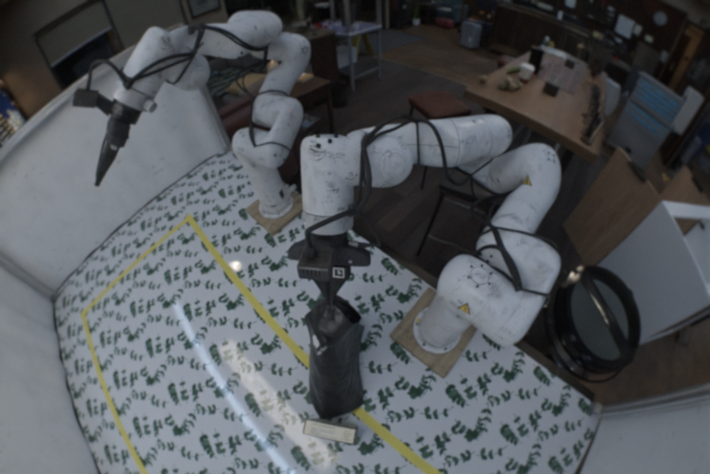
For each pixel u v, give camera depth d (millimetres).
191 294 763
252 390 594
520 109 1148
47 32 1370
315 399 534
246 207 960
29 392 372
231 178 1070
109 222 932
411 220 1928
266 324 697
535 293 346
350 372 535
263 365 631
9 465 174
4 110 1104
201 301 748
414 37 4789
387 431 521
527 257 382
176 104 916
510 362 578
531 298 347
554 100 1230
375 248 814
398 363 614
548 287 350
